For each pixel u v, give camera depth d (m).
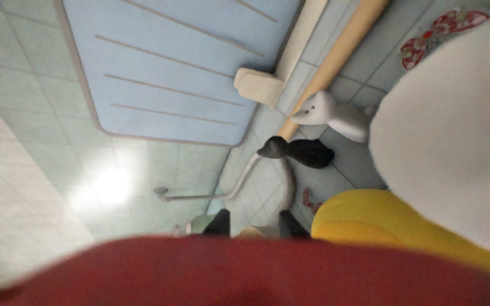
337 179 0.206
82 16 0.223
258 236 0.264
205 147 0.582
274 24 0.291
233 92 0.366
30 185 0.499
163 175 0.630
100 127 0.340
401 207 0.105
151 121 0.363
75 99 0.366
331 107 0.128
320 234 0.119
